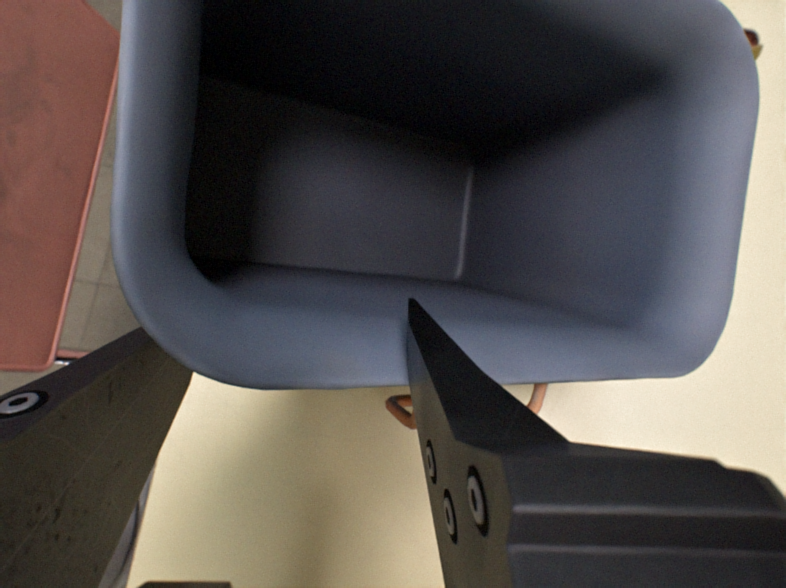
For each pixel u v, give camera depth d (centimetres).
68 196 53.2
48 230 51.0
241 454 36.2
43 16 49.4
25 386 8.8
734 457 33.3
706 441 33.7
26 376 117.0
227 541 35.2
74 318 118.8
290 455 35.9
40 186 50.0
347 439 35.8
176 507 35.9
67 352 58.3
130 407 10.0
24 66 47.8
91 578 9.3
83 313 118.8
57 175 51.7
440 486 8.7
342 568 34.2
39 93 49.4
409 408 35.8
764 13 39.2
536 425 7.4
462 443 6.7
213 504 35.7
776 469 33.0
